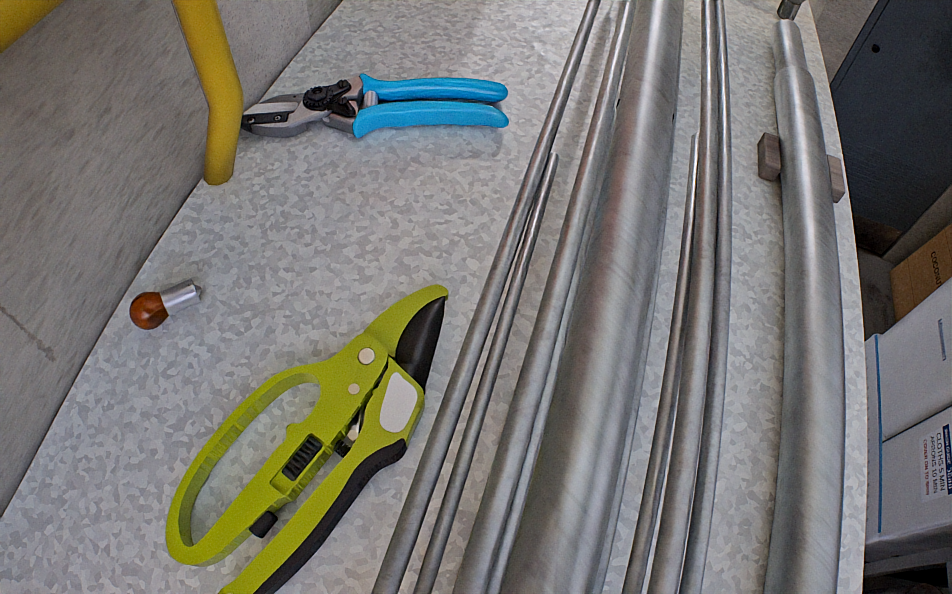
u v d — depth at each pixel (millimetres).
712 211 247
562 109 354
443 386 316
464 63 462
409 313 320
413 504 222
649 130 326
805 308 317
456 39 480
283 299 338
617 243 281
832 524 246
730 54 499
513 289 281
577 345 255
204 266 347
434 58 464
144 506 268
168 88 326
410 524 218
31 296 259
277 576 243
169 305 315
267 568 244
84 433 284
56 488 266
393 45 471
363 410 300
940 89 1685
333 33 479
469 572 163
